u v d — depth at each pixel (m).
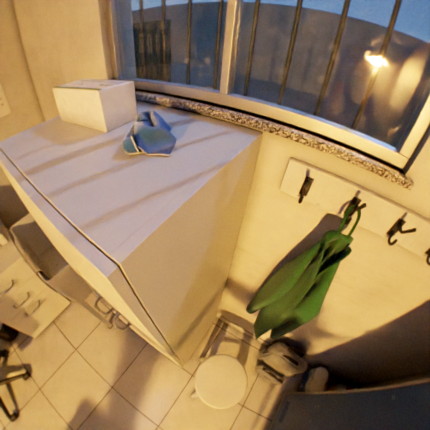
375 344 0.713
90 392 0.999
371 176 0.400
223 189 0.396
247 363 1.258
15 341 1.106
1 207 1.135
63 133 0.429
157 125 0.366
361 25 1.647
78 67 0.698
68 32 0.603
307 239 0.610
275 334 0.859
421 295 0.464
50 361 1.081
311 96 2.503
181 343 0.706
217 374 0.879
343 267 0.590
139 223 0.242
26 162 0.330
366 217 0.441
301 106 2.661
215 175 0.332
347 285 0.621
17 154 0.353
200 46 2.842
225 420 0.977
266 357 1.111
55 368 1.056
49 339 1.191
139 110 0.553
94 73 0.672
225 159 0.368
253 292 0.981
